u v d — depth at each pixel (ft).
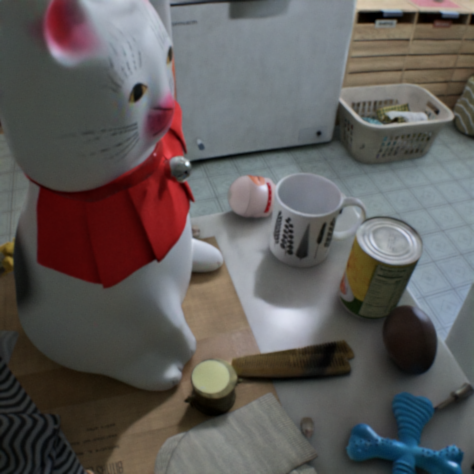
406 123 6.982
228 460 1.338
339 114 8.232
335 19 6.217
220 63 6.261
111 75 0.954
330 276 1.971
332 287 1.929
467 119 8.134
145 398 1.548
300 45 6.380
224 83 6.500
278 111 7.091
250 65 6.405
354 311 1.819
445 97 8.606
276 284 1.934
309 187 2.001
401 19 7.532
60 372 1.600
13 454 1.329
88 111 0.963
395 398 1.526
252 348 1.700
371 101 8.218
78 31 0.901
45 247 1.228
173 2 5.471
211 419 1.470
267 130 7.291
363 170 7.490
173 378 1.535
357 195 7.039
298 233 1.856
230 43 6.087
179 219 1.411
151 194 1.281
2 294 1.830
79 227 1.201
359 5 6.930
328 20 6.203
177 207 1.403
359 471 1.395
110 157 1.046
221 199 6.879
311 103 7.148
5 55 0.858
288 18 6.037
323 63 6.688
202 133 6.998
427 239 6.417
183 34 5.818
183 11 5.597
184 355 1.580
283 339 1.748
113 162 1.061
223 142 7.223
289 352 1.688
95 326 1.371
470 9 7.379
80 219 1.192
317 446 1.457
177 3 5.564
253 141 7.368
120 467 1.375
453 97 8.660
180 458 1.354
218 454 1.351
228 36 6.007
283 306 1.856
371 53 7.483
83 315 1.351
